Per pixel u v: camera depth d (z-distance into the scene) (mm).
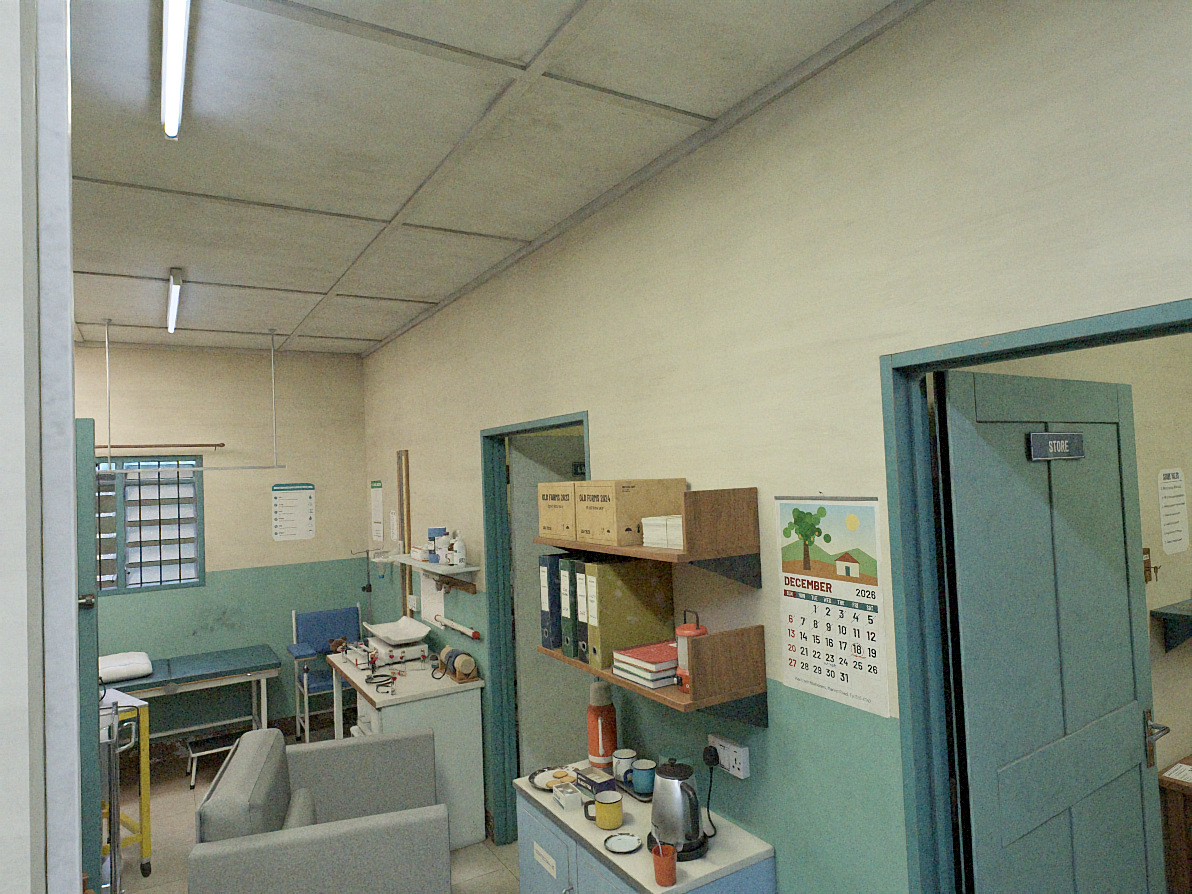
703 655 1913
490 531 3723
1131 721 2139
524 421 3314
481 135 2152
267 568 5382
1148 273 1235
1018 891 1761
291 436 5515
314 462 5590
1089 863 1951
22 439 302
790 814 1956
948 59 1537
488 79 1873
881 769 1707
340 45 1702
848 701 1784
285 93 1900
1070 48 1334
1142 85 1238
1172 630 2493
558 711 3830
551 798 2358
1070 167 1337
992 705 1725
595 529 2260
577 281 2884
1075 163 1330
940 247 1559
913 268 1615
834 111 1793
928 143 1579
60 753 337
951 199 1536
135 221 2759
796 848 1940
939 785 1653
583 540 2329
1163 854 2434
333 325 4719
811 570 1878
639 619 2302
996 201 1455
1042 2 1374
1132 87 1251
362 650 4451
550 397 3094
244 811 2406
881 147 1680
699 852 1960
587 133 2194
